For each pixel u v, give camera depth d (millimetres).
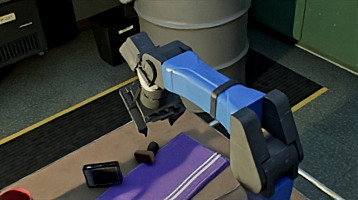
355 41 2496
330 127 2302
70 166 1164
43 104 2602
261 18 3038
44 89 2725
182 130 1254
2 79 2842
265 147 591
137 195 1069
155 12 2152
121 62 2901
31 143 2330
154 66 736
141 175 1121
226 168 1127
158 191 1076
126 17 2989
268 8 2942
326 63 2780
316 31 2694
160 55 728
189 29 2123
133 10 2885
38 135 2379
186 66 695
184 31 2145
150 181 1103
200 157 1160
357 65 2554
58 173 1146
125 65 2893
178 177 1108
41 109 2564
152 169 1135
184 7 2066
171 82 714
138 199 1059
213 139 1217
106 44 2784
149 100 852
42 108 2572
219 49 2239
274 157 604
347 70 2706
